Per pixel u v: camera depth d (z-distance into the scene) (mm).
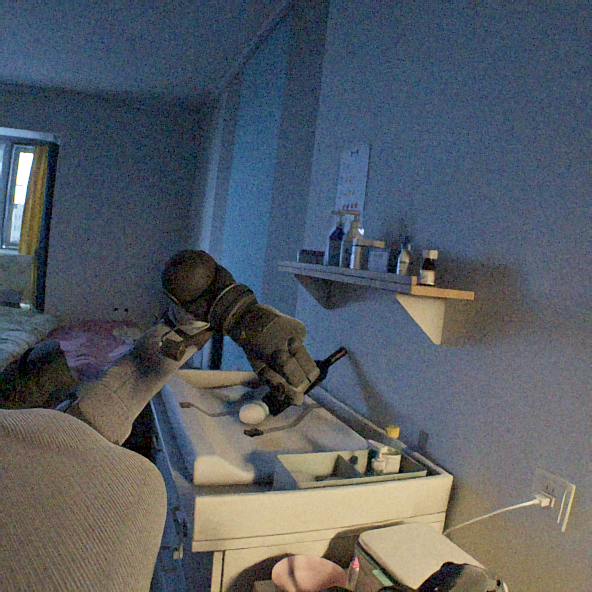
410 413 1156
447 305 1065
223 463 983
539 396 798
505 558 813
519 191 880
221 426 1278
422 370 1129
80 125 4233
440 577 384
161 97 4160
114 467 474
